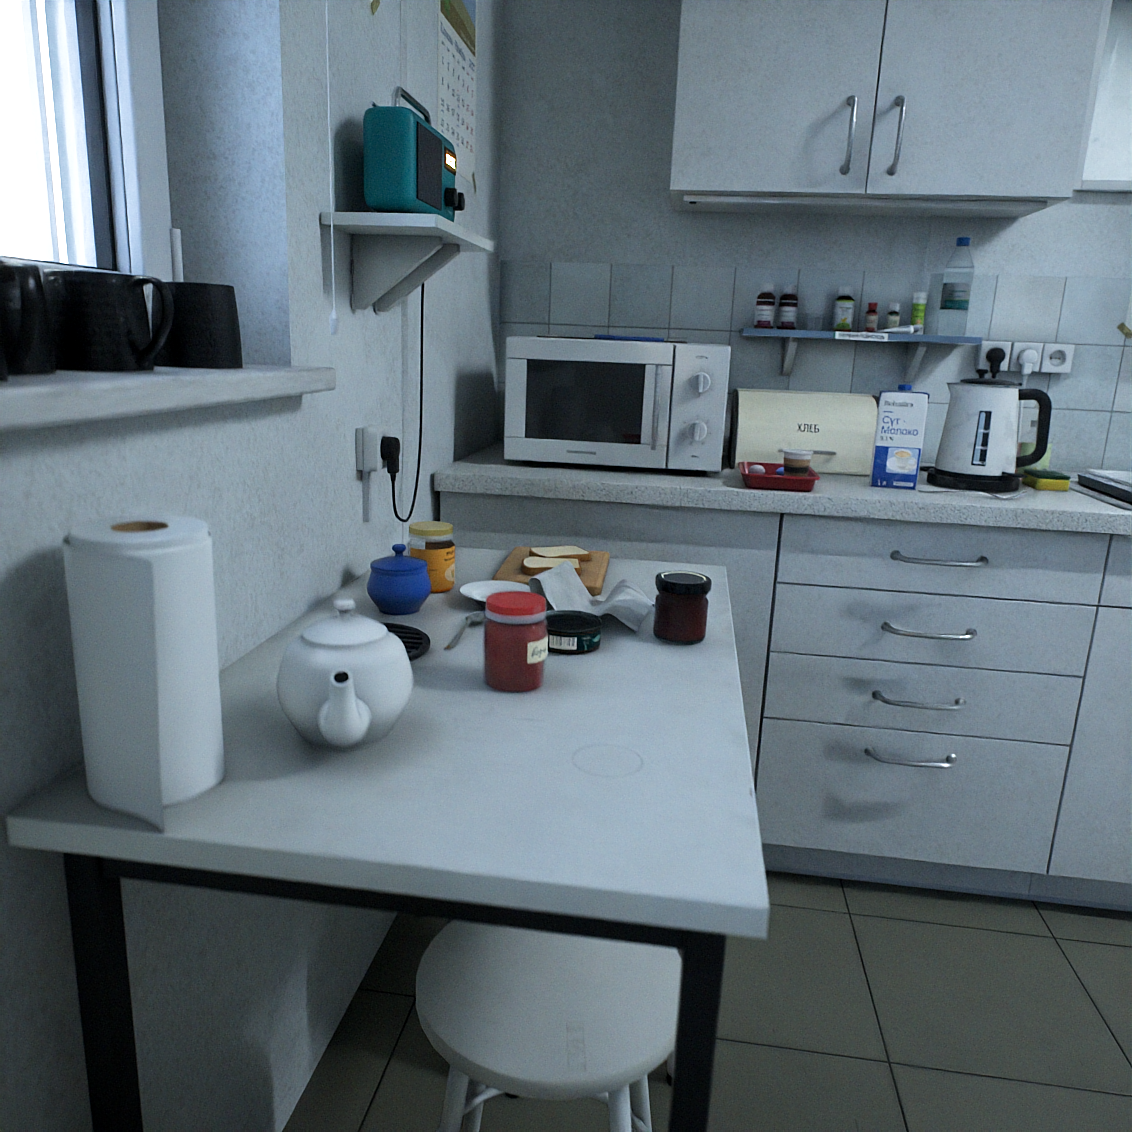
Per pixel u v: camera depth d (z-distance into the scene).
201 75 1.078
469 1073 0.867
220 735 0.761
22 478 0.698
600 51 2.118
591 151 2.172
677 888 0.640
